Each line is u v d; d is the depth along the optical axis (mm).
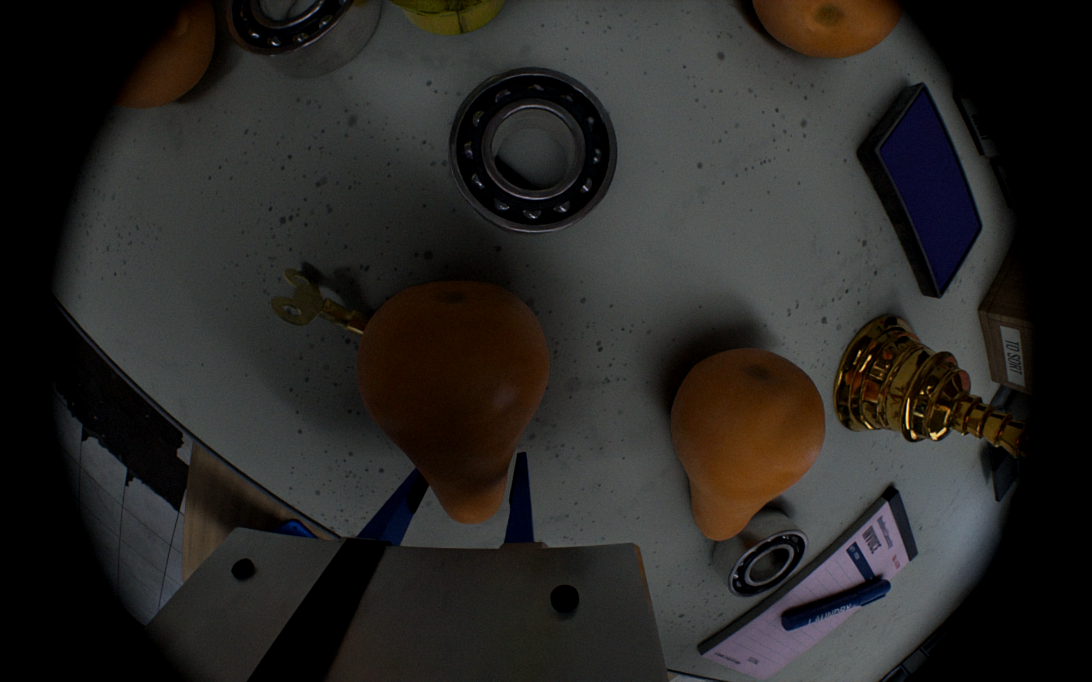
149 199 123
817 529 218
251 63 114
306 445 165
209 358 148
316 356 153
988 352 193
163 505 1147
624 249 153
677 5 124
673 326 164
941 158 138
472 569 75
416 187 138
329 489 173
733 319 166
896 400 150
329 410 161
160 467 1098
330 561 76
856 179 151
